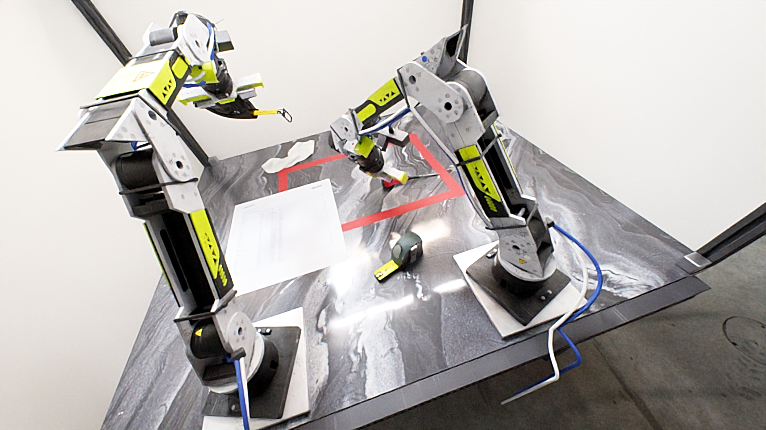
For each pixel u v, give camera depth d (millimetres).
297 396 420
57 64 558
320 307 538
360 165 622
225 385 375
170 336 541
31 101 486
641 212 578
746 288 1154
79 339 448
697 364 993
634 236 548
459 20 956
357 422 397
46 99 514
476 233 614
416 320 491
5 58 464
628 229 562
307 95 987
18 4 515
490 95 340
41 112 497
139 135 278
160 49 373
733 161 420
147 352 523
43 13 561
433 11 911
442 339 460
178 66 358
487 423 963
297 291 573
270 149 1068
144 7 707
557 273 488
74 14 641
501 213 386
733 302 1123
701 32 412
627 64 521
